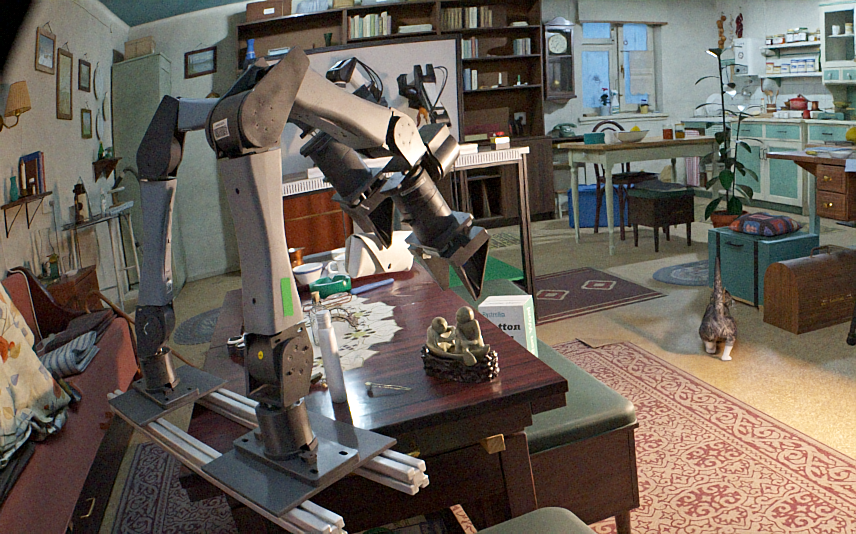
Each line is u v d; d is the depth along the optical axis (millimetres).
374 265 962
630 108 6948
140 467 1710
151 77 3500
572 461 1284
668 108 7073
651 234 5272
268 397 635
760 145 6197
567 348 2849
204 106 735
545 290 3759
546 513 961
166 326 788
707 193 7150
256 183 564
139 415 738
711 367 2631
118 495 1530
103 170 3222
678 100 7117
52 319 1788
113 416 1643
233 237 4799
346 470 647
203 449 675
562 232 5503
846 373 2536
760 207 6477
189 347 2956
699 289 3707
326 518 568
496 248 4990
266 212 583
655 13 6604
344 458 651
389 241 966
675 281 3862
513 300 1445
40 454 970
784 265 2943
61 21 2057
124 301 3069
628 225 5513
